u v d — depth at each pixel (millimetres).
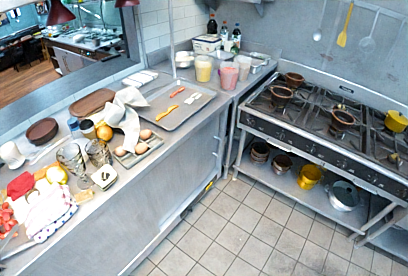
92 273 743
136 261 1043
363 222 1175
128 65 1360
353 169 925
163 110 1002
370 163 844
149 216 964
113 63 1410
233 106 1259
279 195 1628
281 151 1750
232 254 1270
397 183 777
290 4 1278
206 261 1236
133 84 1190
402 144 928
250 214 1506
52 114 1007
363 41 1095
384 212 948
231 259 1243
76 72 1324
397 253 950
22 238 481
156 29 1363
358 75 1241
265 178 1530
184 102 1057
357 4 984
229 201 1601
